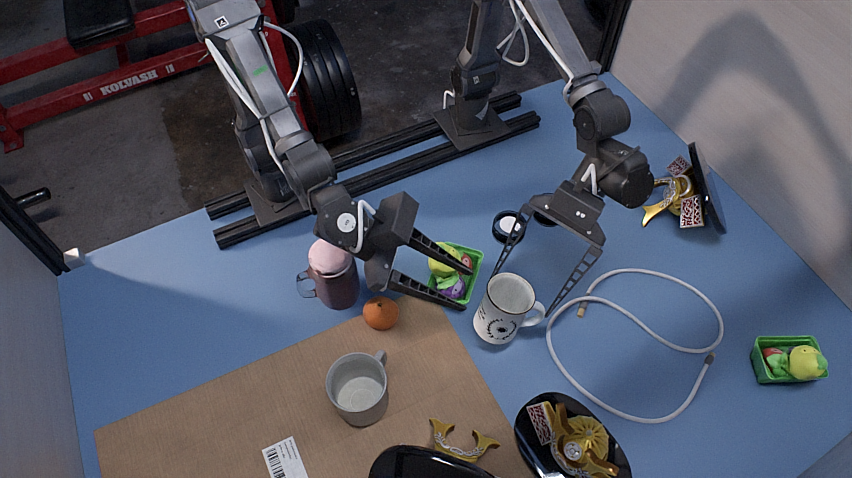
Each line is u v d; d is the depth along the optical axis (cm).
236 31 70.5
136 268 100.6
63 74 259.2
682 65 111.1
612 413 84.6
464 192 110.8
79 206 209.6
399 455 69.9
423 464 69.2
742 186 108.6
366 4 288.9
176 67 244.8
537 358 90.1
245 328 93.5
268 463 80.0
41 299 89.2
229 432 82.7
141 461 79.8
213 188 214.3
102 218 206.0
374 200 109.7
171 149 227.1
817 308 94.7
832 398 84.8
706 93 108.2
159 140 230.4
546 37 75.8
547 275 99.4
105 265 101.0
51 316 90.6
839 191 88.6
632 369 88.8
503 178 113.0
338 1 291.0
